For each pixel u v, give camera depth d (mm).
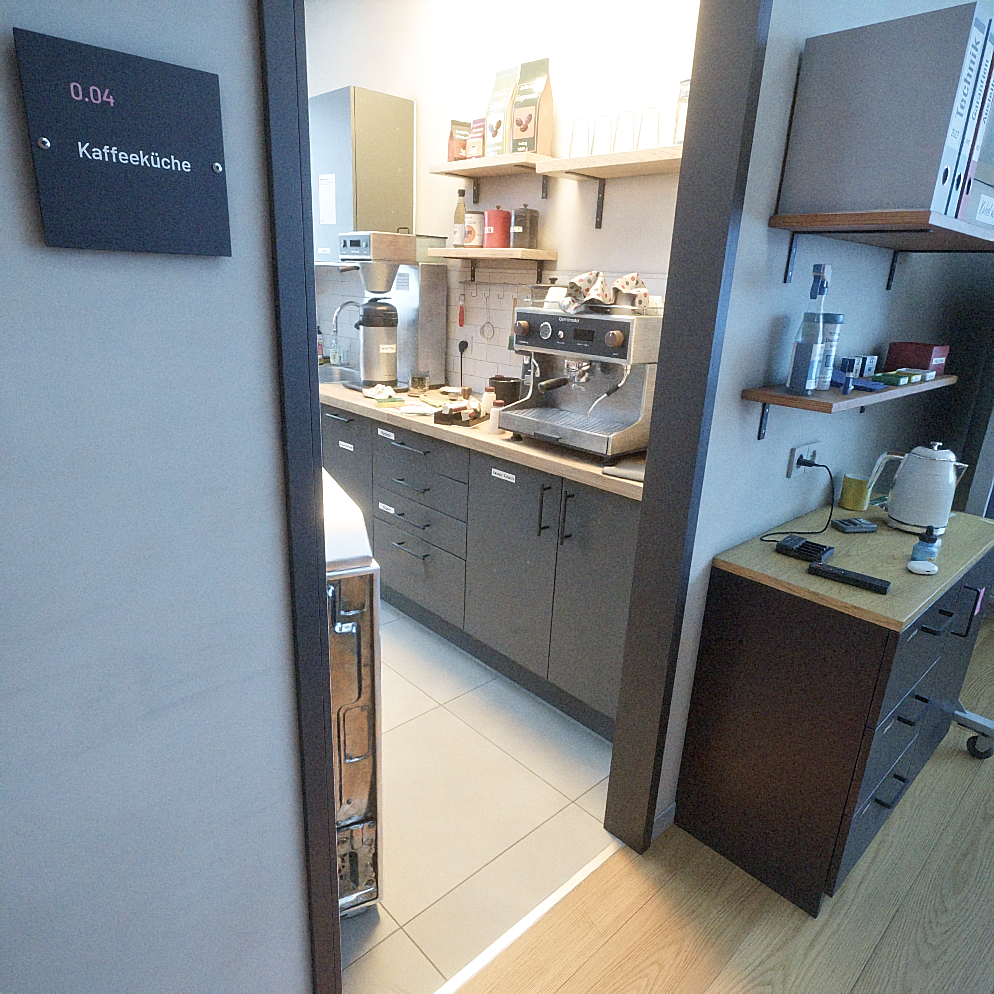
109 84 575
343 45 3353
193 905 865
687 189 1336
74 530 658
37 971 746
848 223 1299
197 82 620
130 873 793
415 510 2625
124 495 681
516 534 2228
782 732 1583
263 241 711
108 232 603
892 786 1742
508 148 2571
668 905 1628
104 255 617
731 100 1243
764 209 1384
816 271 1373
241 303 712
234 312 709
